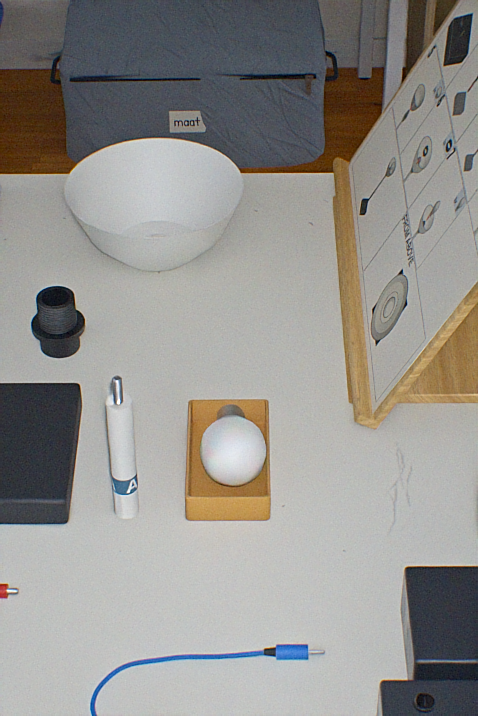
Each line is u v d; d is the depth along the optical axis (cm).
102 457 141.7
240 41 313.5
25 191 175.3
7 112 334.3
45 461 136.7
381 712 111.0
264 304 159.1
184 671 122.8
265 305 158.9
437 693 111.7
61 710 119.9
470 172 142.3
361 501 137.2
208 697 120.8
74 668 123.1
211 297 160.0
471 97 148.7
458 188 143.5
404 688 112.1
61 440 138.8
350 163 174.2
